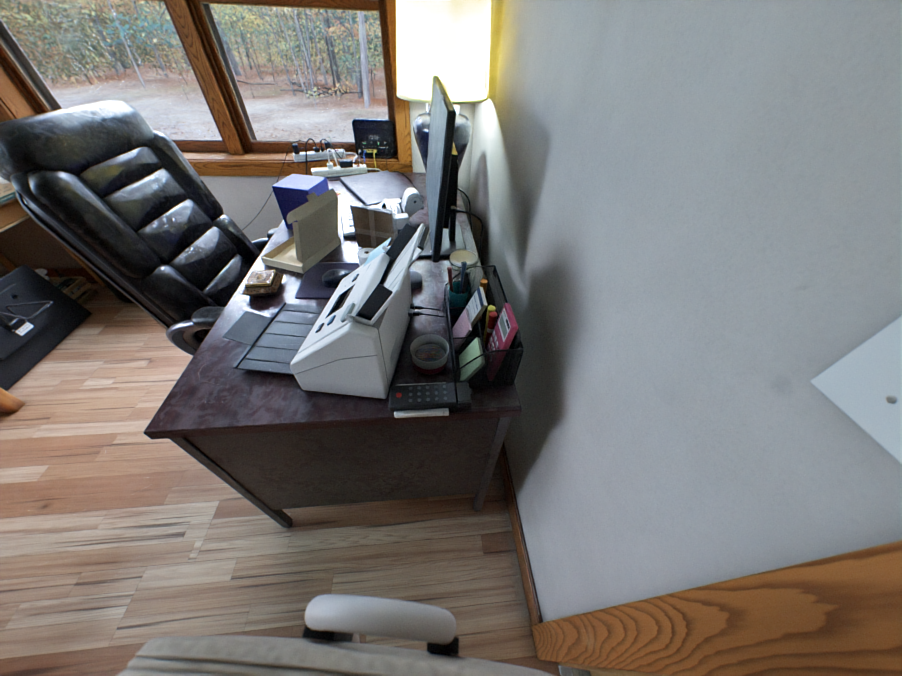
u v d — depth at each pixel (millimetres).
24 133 756
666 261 402
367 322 553
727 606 319
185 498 1209
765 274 287
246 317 796
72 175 835
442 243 1149
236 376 709
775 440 284
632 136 456
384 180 1564
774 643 276
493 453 844
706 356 350
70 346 1735
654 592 448
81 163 852
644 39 425
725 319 327
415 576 1061
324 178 1171
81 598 994
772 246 280
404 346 792
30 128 766
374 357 575
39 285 1704
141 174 1014
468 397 649
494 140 1267
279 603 1001
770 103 277
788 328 270
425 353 734
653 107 414
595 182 556
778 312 278
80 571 1042
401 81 1187
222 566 1064
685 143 367
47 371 1611
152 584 1024
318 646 168
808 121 251
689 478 380
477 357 634
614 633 523
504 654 936
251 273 922
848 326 232
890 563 204
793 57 259
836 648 233
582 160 597
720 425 337
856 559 220
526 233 929
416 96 1169
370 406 665
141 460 1306
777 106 272
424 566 1082
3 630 938
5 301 1544
